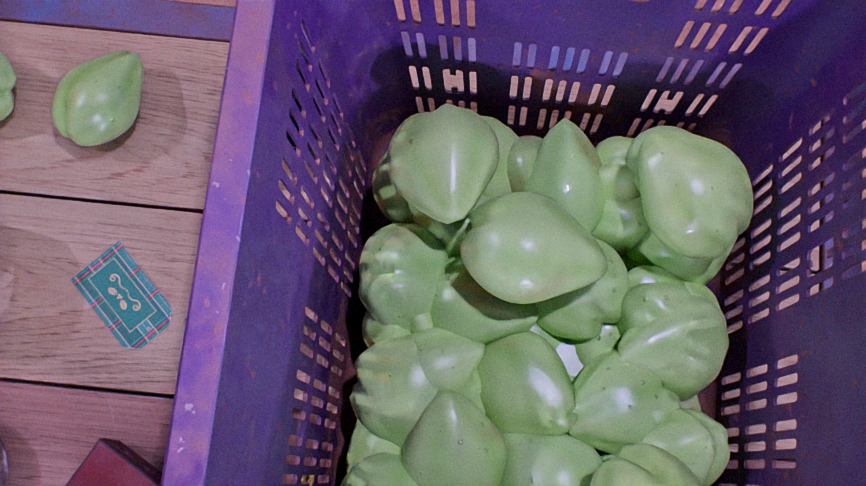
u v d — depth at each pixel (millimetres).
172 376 849
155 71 911
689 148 707
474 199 705
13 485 828
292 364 675
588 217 767
